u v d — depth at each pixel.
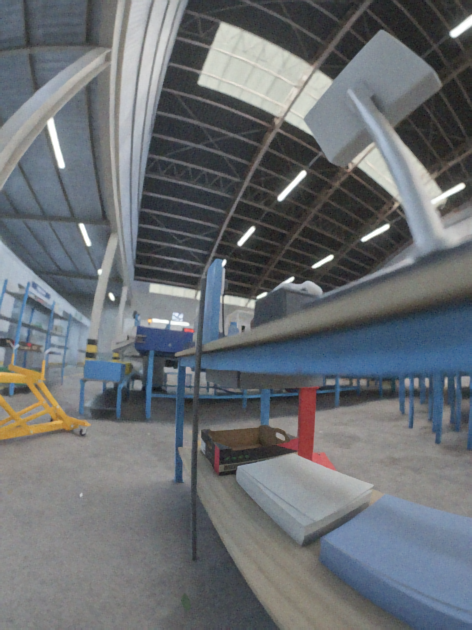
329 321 0.200
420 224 0.184
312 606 0.181
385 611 0.126
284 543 0.371
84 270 10.865
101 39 1.353
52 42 1.234
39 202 5.215
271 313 0.521
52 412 1.391
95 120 3.140
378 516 0.342
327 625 0.134
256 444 1.137
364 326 0.187
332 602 0.181
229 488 0.657
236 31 4.141
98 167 4.477
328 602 0.183
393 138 0.206
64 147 3.587
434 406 1.508
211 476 0.744
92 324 5.873
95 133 3.461
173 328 8.175
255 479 0.624
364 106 0.237
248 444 1.122
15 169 3.666
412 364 0.137
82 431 1.395
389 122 0.275
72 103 2.591
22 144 1.183
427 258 0.170
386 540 0.257
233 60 5.299
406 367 0.142
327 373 0.223
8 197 4.496
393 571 0.175
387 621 0.105
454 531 0.200
